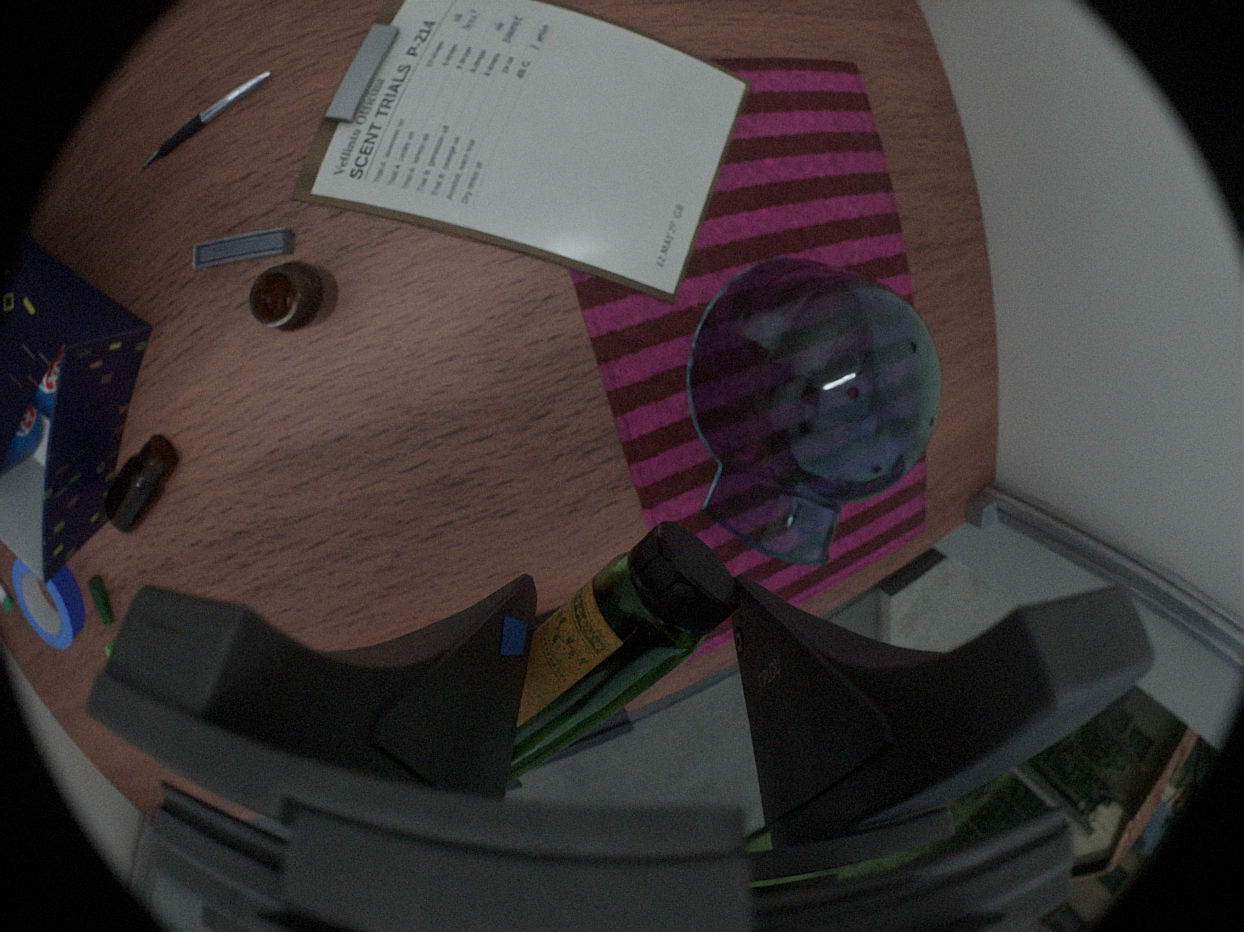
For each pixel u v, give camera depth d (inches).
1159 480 13.92
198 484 12.96
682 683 22.11
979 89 14.98
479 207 13.17
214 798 16.45
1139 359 13.57
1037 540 21.74
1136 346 13.53
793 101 14.82
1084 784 114.64
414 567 16.48
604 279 15.02
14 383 4.38
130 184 8.56
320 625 15.96
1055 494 21.14
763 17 13.38
